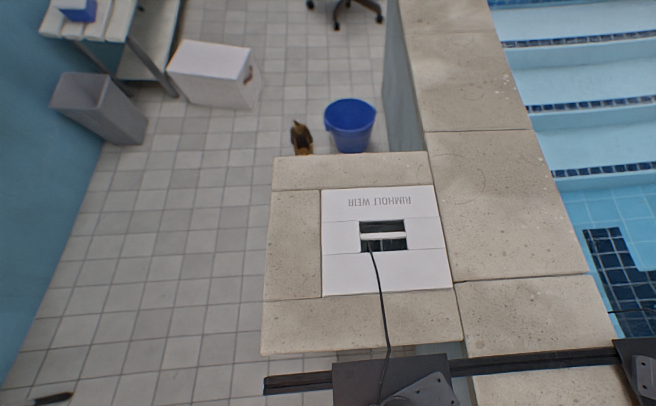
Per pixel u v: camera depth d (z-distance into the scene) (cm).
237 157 172.1
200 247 148.9
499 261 61.4
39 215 137.5
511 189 68.7
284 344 53.4
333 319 55.5
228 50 173.7
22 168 133.4
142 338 131.0
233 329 133.6
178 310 136.2
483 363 50.4
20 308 128.9
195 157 171.1
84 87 159.4
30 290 132.4
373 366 49.1
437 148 72.9
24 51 141.2
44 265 137.8
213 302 138.1
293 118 185.7
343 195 66.6
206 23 219.2
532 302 58.1
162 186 162.5
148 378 124.9
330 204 65.5
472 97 80.6
